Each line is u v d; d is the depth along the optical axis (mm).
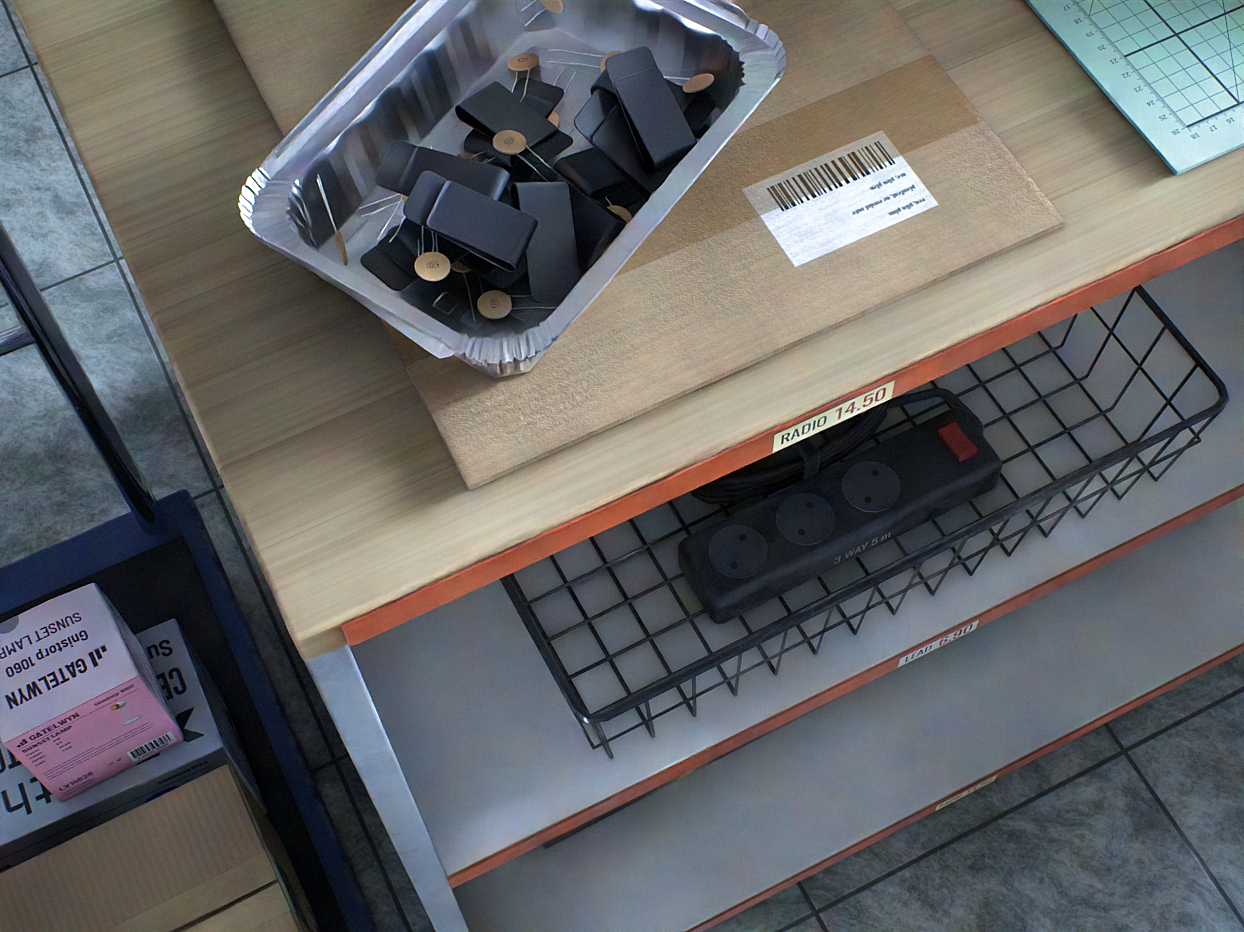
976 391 1192
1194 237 769
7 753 1284
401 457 722
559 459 719
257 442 728
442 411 727
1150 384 1190
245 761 1416
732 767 1457
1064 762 1596
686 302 751
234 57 839
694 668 977
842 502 1104
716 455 721
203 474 1781
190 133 815
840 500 1105
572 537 717
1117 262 761
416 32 784
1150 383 1191
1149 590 1527
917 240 764
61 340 1306
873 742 1464
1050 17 830
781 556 1086
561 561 1136
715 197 780
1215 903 1526
